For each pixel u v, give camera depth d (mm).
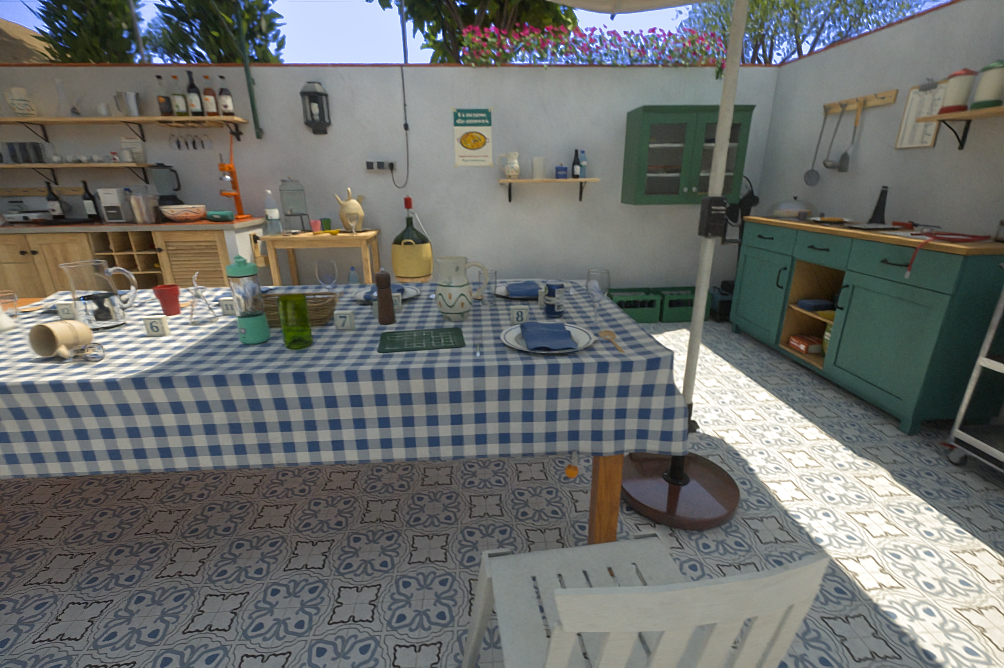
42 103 3390
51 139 3470
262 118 3508
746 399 2549
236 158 3589
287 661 1190
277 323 1425
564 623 484
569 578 909
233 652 1214
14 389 1029
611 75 3554
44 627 1289
